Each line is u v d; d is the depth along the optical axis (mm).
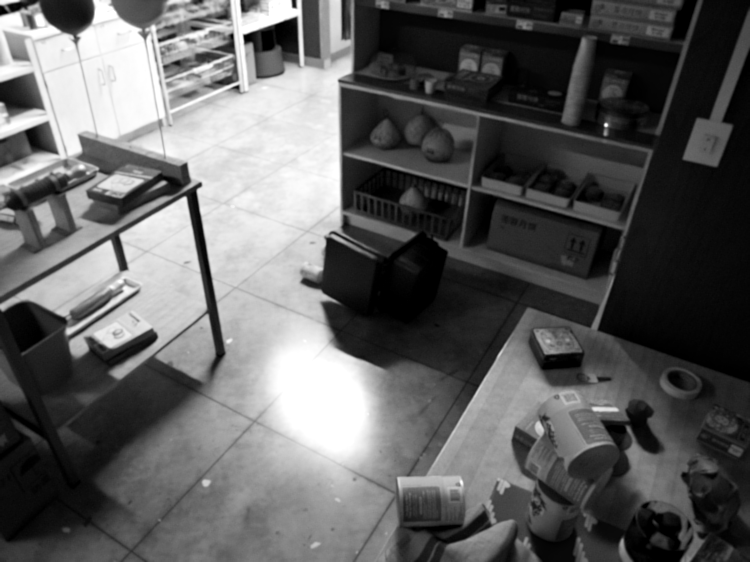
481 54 2751
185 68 5245
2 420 1700
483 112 2561
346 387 2374
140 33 1752
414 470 2068
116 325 2176
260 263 3048
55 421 1894
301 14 5382
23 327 2057
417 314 2731
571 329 1355
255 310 2749
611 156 2751
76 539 1847
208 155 4056
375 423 2231
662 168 1128
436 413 2273
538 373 1243
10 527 1824
